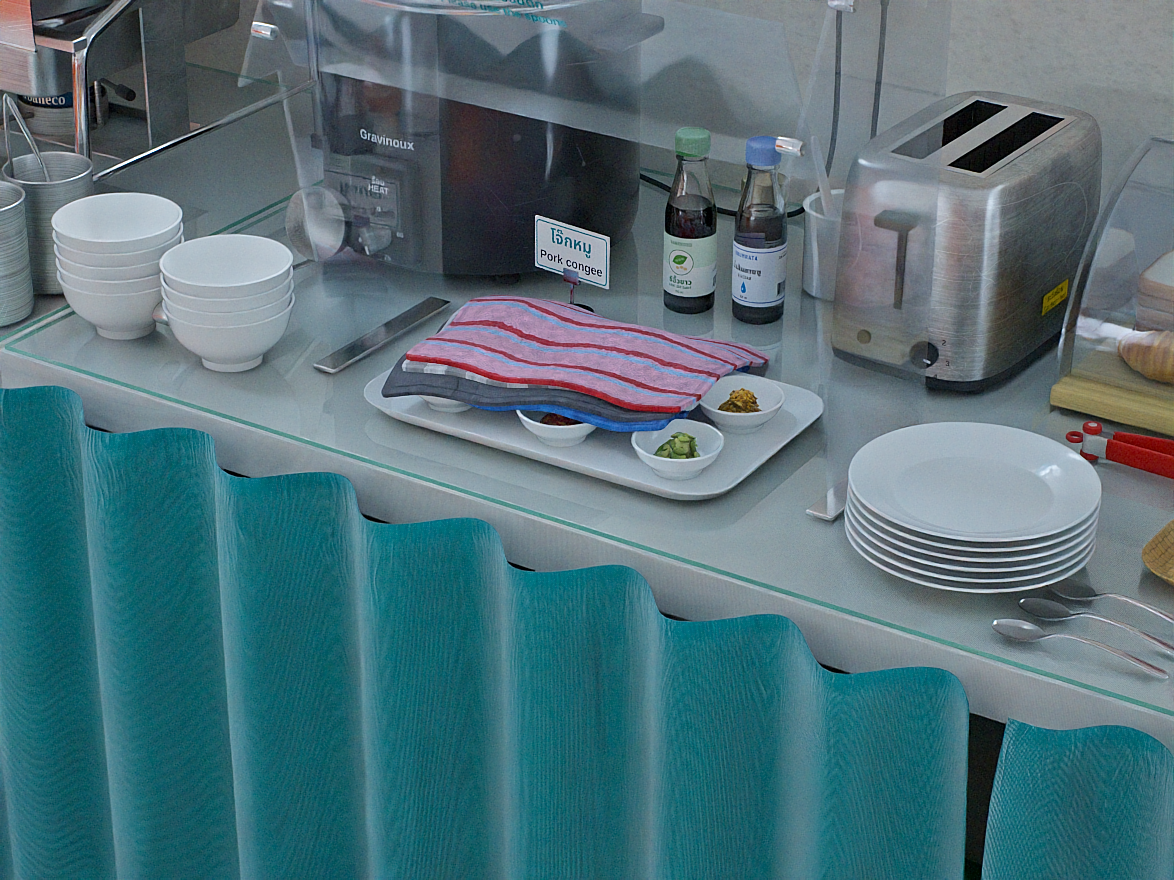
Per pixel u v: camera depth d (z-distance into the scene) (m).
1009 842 1.854
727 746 1.987
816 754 1.907
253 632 2.197
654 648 1.968
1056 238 2.278
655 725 1.987
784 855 2.029
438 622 2.112
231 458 2.226
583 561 2.049
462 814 2.205
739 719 1.980
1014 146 2.328
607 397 2.141
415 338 2.367
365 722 2.165
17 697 2.432
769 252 2.349
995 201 2.181
